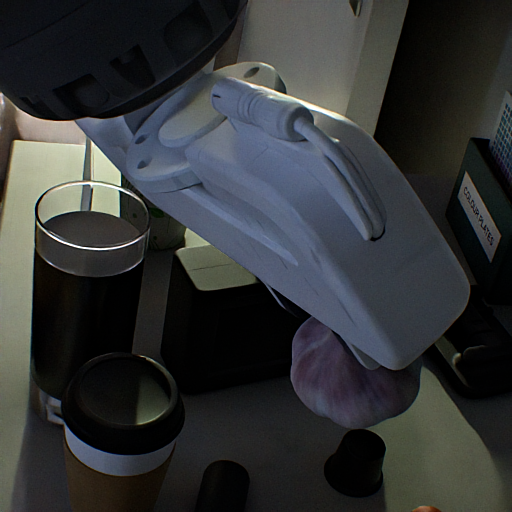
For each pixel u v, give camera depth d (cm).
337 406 39.3
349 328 30.2
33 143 90.5
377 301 28.2
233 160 29.4
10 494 58.0
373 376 38.8
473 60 126.0
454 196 90.4
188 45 28.9
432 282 28.8
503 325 80.3
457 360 73.5
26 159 88.1
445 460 66.7
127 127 36.6
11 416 63.2
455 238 89.7
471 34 126.9
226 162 29.5
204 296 62.5
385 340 28.7
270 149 28.7
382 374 38.8
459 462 66.7
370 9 106.2
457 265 29.1
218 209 34.9
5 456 60.4
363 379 38.8
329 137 26.2
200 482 61.6
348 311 28.7
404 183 27.8
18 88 29.5
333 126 27.9
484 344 73.7
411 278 28.4
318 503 61.8
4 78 29.3
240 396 68.5
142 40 27.9
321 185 27.1
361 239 27.5
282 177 27.5
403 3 105.7
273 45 164.2
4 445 61.1
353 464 61.8
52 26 27.1
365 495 62.7
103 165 89.4
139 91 29.3
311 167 26.8
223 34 31.2
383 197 27.6
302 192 27.1
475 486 65.1
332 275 27.7
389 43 108.5
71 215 60.2
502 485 65.5
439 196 95.3
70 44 27.5
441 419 69.9
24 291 73.5
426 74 142.8
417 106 145.9
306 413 68.3
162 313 74.3
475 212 85.4
